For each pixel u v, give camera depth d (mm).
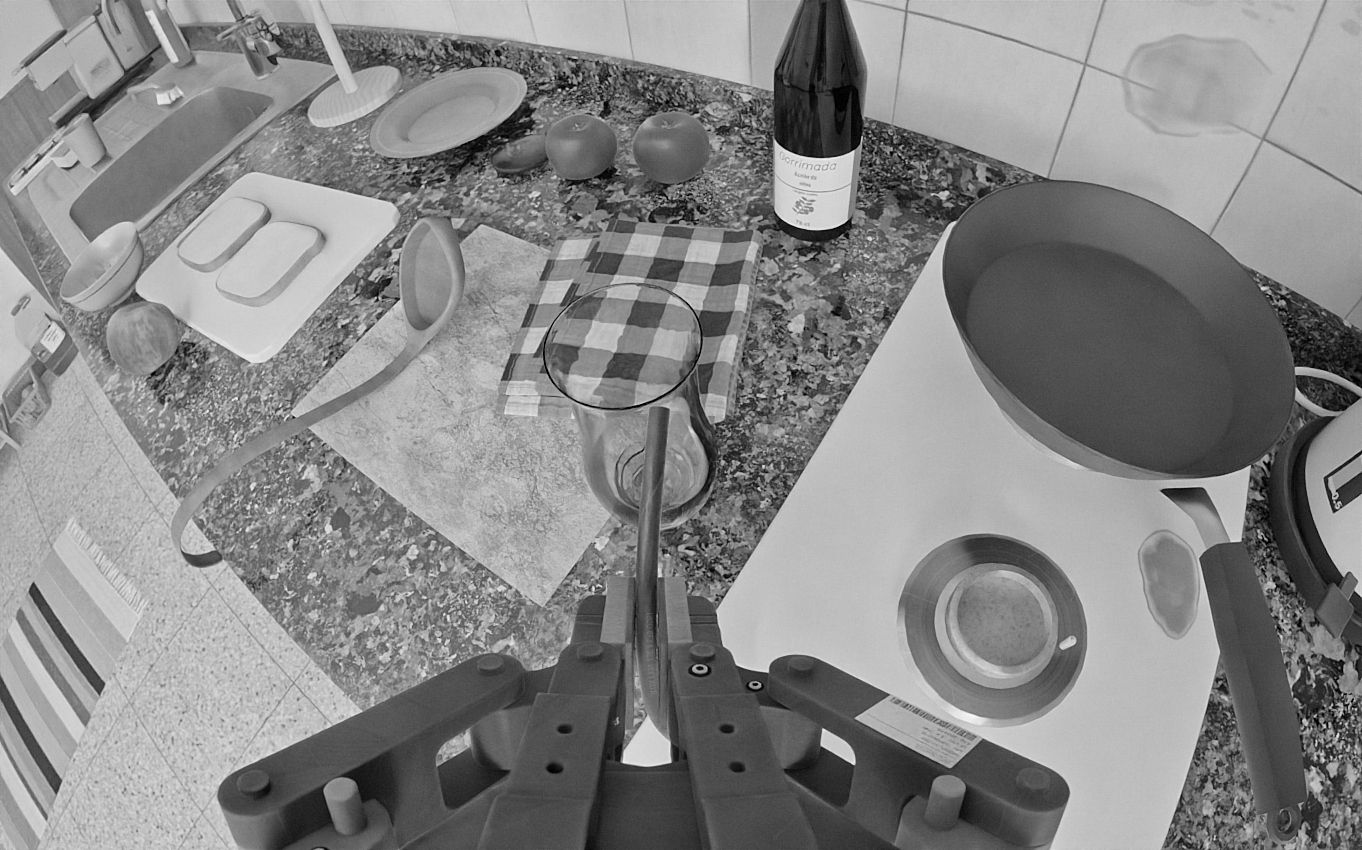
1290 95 325
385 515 412
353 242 558
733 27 559
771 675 116
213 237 578
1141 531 363
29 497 1520
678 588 155
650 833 76
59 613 1288
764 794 77
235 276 534
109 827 986
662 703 131
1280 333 336
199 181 702
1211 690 311
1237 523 358
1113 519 370
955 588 342
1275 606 331
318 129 724
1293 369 318
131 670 1213
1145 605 338
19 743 1063
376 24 817
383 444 442
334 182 644
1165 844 268
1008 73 455
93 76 977
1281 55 310
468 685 105
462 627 368
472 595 379
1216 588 252
